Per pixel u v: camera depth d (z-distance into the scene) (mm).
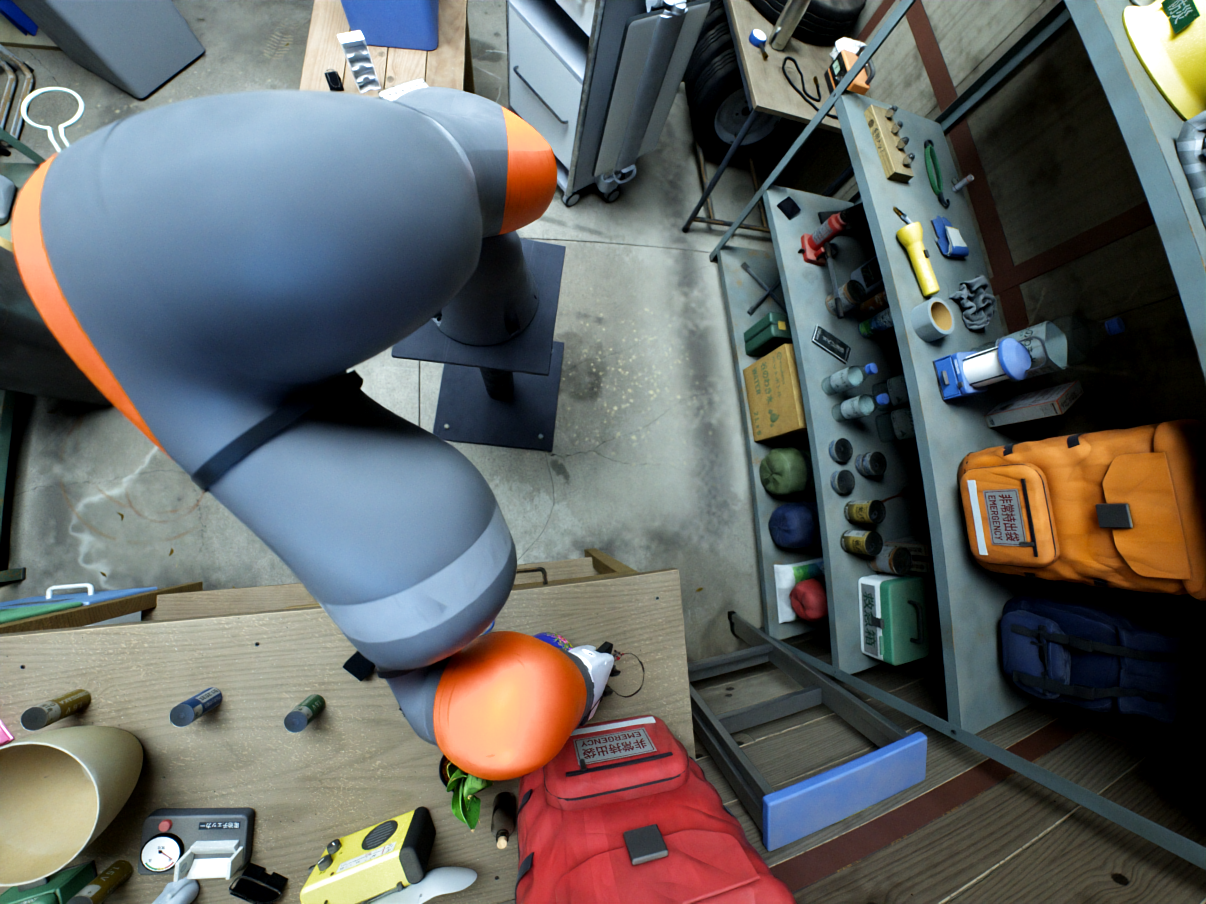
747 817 756
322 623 597
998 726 901
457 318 739
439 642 230
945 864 580
